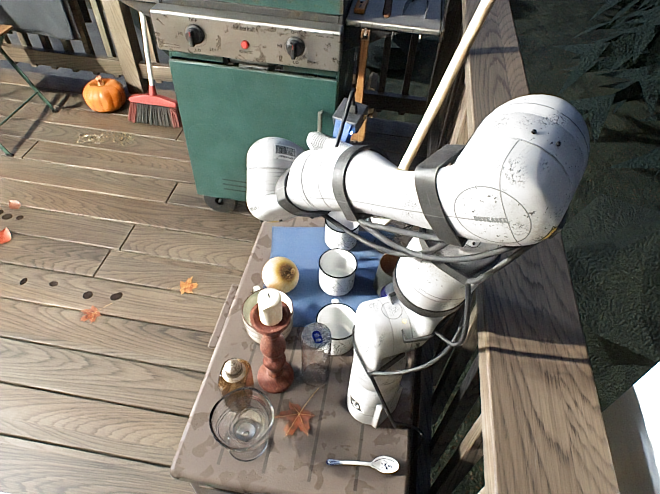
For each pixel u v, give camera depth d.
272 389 0.966
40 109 2.539
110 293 1.767
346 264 1.163
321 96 1.565
